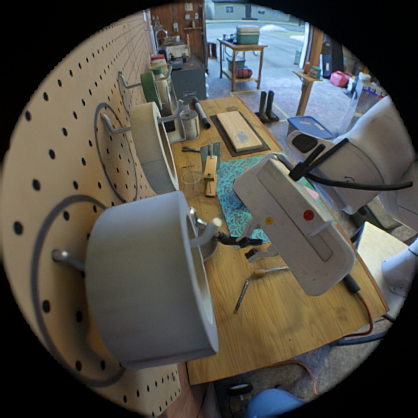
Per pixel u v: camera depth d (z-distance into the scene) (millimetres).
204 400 547
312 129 2195
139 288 77
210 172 685
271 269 555
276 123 2817
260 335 465
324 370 1023
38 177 81
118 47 273
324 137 2071
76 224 108
